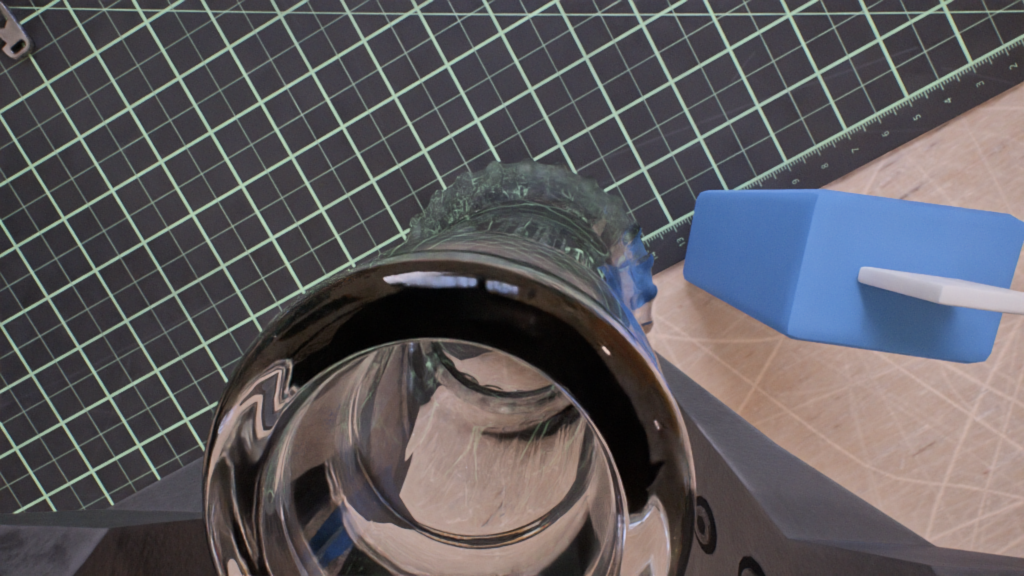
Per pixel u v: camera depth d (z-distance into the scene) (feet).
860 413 0.850
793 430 0.858
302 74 0.837
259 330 0.879
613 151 0.823
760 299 0.553
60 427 0.913
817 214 0.484
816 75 0.798
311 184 0.852
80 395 0.906
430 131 0.835
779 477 0.267
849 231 0.483
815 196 0.487
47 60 0.855
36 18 0.850
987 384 0.836
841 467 0.859
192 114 0.851
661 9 0.801
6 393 0.912
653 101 0.813
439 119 0.832
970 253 0.483
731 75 0.804
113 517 0.200
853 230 0.483
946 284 0.393
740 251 0.620
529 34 0.814
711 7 0.797
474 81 0.824
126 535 0.174
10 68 0.859
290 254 0.865
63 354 0.900
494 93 0.824
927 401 0.843
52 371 0.904
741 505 0.265
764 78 0.802
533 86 0.820
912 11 0.784
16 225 0.883
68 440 0.914
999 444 0.843
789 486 0.261
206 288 0.877
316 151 0.847
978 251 0.483
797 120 0.805
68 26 0.848
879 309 0.492
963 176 0.809
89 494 0.922
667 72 0.808
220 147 0.854
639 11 0.802
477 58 0.821
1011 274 0.488
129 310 0.887
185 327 0.885
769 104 0.805
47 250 0.885
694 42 0.803
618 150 0.823
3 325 0.901
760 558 0.251
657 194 0.826
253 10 0.831
